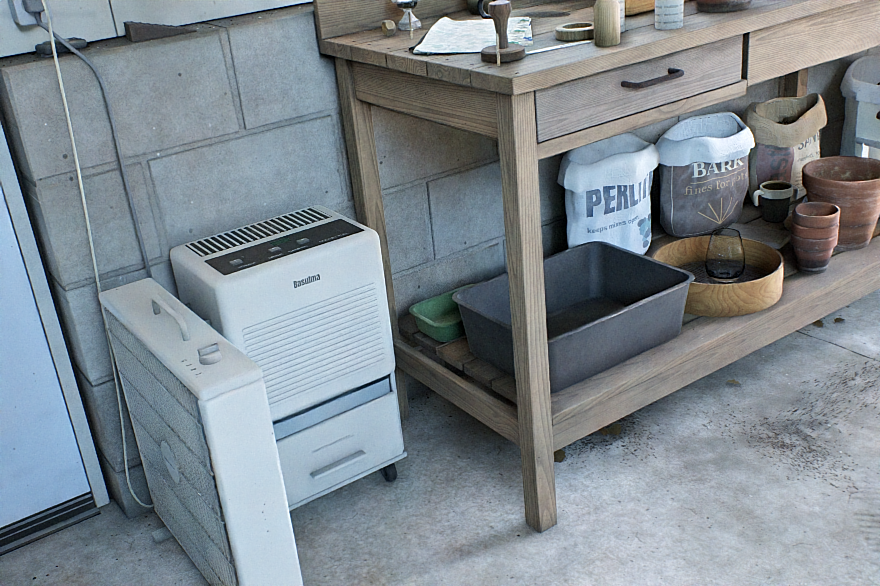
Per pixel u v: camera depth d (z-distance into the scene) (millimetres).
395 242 2220
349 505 2014
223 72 1874
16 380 1912
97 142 1780
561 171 2261
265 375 1794
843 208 2279
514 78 1480
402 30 1943
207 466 1537
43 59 1705
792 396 2231
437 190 2244
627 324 1912
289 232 1877
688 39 1666
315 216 1945
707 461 2037
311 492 1936
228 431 1499
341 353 1875
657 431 2153
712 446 2083
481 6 1970
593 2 2037
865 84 2743
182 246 1862
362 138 2003
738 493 1932
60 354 1947
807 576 1709
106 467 2071
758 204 2662
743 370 2355
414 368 2126
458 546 1865
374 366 1931
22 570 1928
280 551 1625
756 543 1796
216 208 1948
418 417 2298
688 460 2046
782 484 1945
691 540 1819
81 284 1844
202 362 1521
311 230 1871
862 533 1796
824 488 1922
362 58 1830
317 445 1910
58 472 2017
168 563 1902
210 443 1492
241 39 1875
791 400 2217
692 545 1807
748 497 1918
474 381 2427
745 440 2092
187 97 1849
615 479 2009
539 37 1748
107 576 1885
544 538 1862
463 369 2026
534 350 1719
